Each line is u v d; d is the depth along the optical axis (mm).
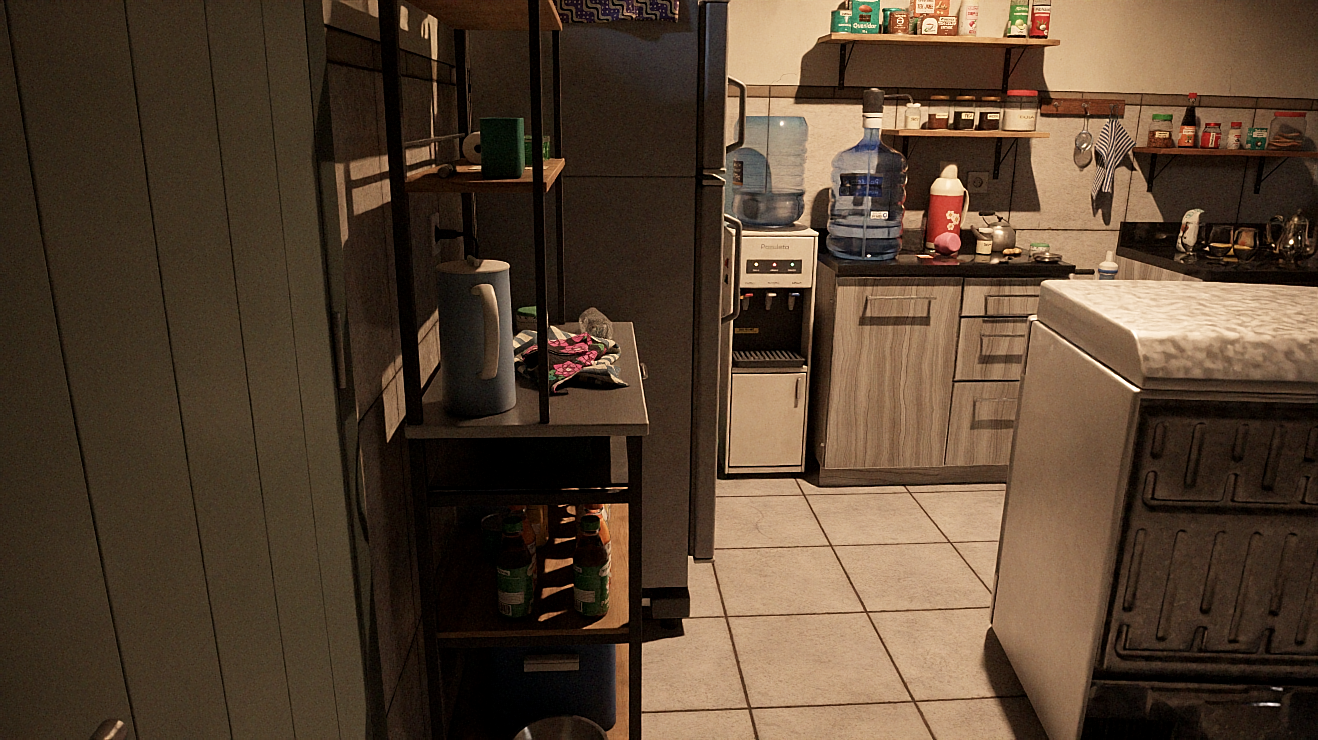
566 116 1998
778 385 3277
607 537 1569
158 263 679
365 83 1322
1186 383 1565
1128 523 1659
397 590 1501
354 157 1261
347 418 1189
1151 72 3426
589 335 1702
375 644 1321
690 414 2217
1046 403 2003
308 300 1033
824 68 3341
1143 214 3584
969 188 3495
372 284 1359
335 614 1122
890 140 3433
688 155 2040
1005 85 3397
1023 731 1998
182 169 717
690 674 2203
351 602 1195
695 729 2004
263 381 891
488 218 2049
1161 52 3407
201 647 741
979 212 3453
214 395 775
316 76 1064
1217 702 1738
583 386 1565
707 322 2153
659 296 2127
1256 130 3413
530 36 1220
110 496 605
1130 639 1720
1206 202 3588
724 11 1959
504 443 1527
